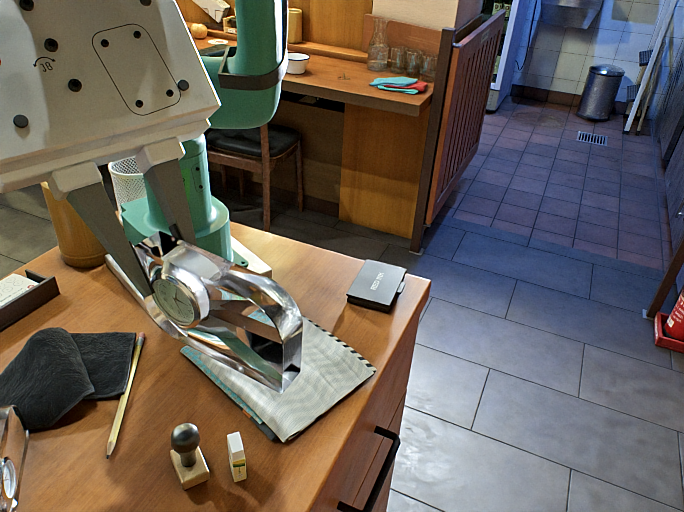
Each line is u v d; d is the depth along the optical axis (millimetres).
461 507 1490
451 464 1600
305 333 667
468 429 1708
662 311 2259
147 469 518
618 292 2353
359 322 709
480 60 2508
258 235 872
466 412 1764
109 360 608
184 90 302
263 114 620
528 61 4427
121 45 287
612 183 3267
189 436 482
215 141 2404
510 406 1794
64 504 486
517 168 3381
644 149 3747
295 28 2518
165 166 313
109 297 725
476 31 2268
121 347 625
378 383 629
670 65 4048
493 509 1491
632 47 4089
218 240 713
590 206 3006
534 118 4168
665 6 3832
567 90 4416
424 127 2316
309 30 2577
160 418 568
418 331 2077
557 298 2295
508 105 4399
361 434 649
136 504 489
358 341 679
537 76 4456
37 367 562
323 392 595
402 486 1533
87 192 288
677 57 4006
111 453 531
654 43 3964
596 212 2951
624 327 2160
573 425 1743
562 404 1813
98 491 498
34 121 259
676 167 2891
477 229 2737
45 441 538
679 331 2048
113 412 571
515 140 3771
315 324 684
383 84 2146
